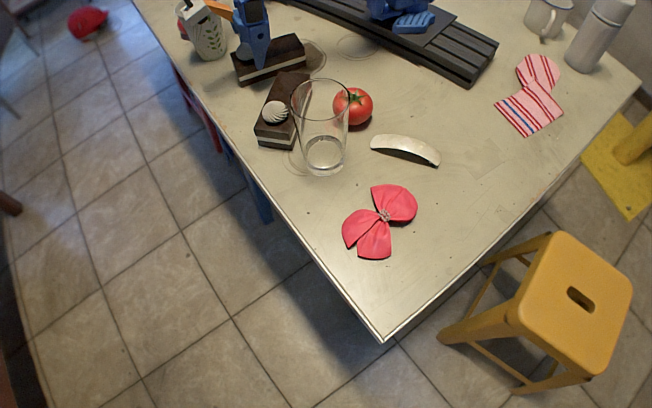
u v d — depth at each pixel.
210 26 0.510
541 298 0.667
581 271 0.690
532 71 0.563
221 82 0.551
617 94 0.551
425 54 0.538
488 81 0.550
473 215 0.438
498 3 0.671
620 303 0.651
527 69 0.565
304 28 0.614
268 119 0.446
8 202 1.180
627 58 1.482
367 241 0.411
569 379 0.666
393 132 0.498
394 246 0.421
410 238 0.425
